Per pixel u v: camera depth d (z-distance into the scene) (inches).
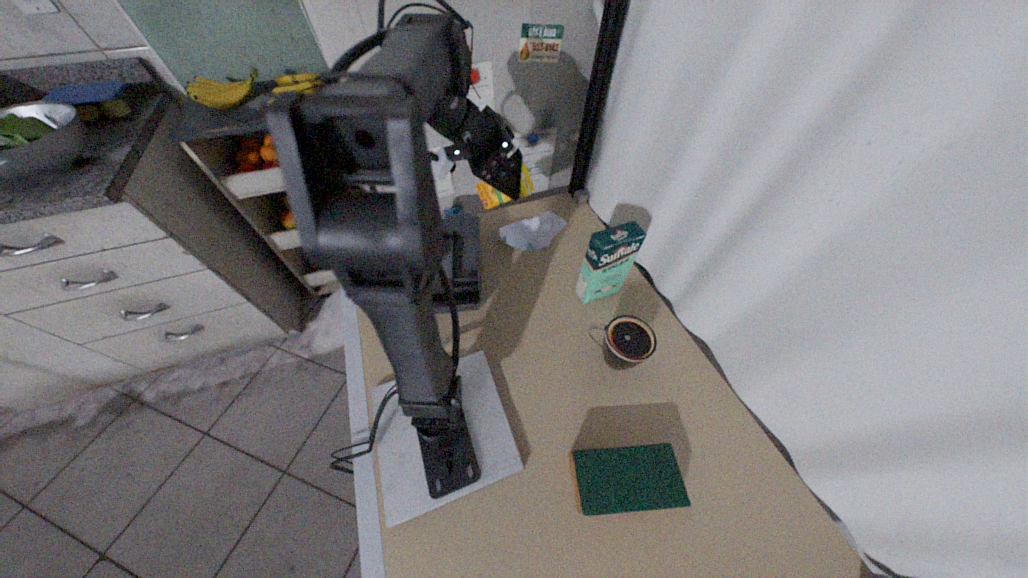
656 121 22.81
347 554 40.93
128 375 49.00
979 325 11.37
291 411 51.10
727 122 18.08
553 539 17.49
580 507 17.26
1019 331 10.64
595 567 16.83
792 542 17.54
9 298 34.41
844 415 16.50
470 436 19.87
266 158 44.92
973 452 12.28
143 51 38.21
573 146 37.38
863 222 13.84
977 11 9.65
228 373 54.62
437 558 16.97
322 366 55.55
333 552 41.03
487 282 27.71
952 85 10.52
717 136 18.85
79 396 52.08
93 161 32.21
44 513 43.03
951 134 10.98
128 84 39.06
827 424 17.46
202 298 42.84
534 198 41.10
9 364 40.54
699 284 22.89
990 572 12.79
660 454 18.36
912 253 12.52
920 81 11.03
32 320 37.15
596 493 17.23
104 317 40.03
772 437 25.33
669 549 17.30
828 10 12.86
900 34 11.29
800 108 14.60
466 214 28.56
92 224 31.72
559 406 21.65
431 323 12.53
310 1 21.07
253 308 47.25
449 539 17.44
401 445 19.52
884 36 11.72
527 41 26.86
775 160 16.28
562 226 31.77
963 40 10.02
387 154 9.08
